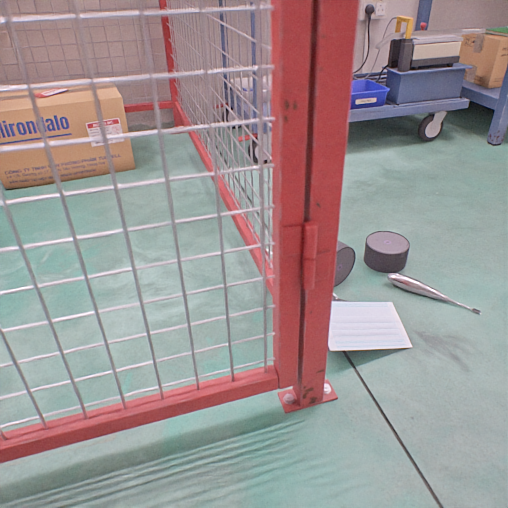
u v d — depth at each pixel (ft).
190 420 2.272
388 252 3.197
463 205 4.118
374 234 3.401
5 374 2.539
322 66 1.379
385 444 2.147
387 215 3.985
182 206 4.182
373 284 3.170
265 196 4.327
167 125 6.015
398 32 4.775
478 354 2.611
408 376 2.485
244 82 5.666
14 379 2.508
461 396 2.369
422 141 5.492
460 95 5.691
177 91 5.425
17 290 1.536
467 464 2.058
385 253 3.184
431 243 3.597
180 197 4.336
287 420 2.264
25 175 4.488
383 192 4.361
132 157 4.821
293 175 1.555
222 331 2.800
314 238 1.670
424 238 3.661
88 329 2.833
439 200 4.206
